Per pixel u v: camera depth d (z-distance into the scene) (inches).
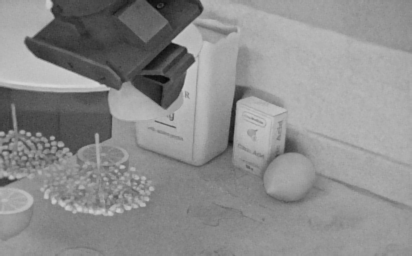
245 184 55.38
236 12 57.82
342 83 55.27
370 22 53.35
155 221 51.30
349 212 53.47
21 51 40.70
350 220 52.74
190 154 56.34
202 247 49.46
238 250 49.45
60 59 32.25
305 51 56.00
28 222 43.75
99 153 48.21
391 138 54.48
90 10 30.76
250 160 56.07
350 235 51.42
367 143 55.40
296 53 56.35
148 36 30.80
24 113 69.89
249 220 52.03
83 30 31.33
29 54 40.50
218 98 55.93
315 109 56.65
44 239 49.11
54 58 32.52
